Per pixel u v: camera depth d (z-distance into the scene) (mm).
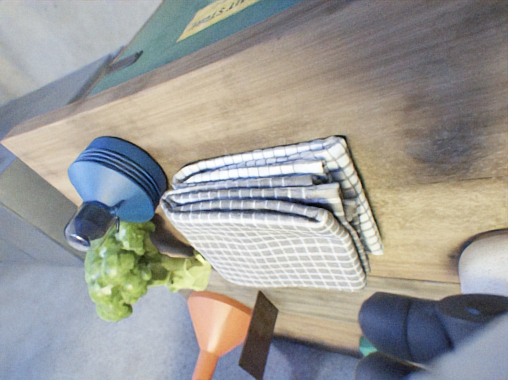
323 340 647
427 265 363
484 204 280
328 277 330
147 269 442
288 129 283
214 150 335
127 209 373
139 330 989
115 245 441
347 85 238
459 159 255
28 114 1329
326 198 254
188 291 713
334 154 264
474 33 195
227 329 650
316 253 304
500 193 267
